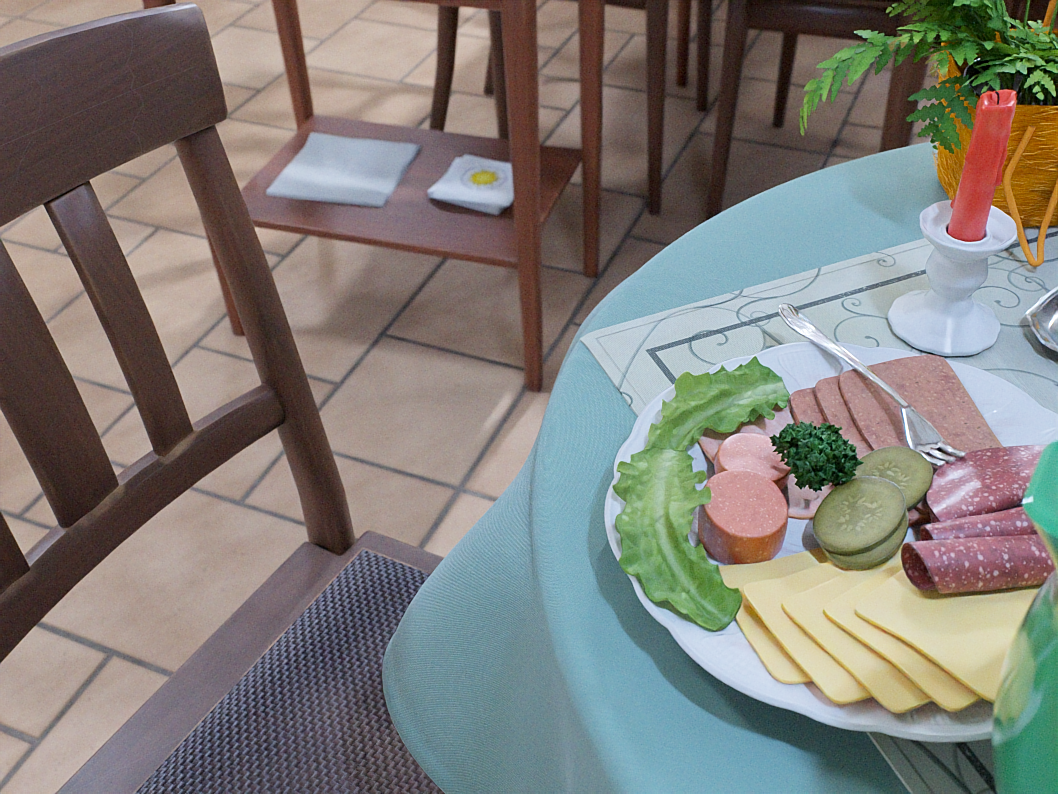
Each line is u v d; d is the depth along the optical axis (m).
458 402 1.800
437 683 0.652
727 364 0.636
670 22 2.838
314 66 2.725
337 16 2.938
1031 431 0.593
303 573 0.950
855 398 0.610
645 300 0.723
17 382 0.710
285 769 0.795
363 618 0.895
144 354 0.782
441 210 1.771
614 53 2.719
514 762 0.621
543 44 2.771
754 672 0.487
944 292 0.662
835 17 1.820
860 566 0.530
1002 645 0.484
